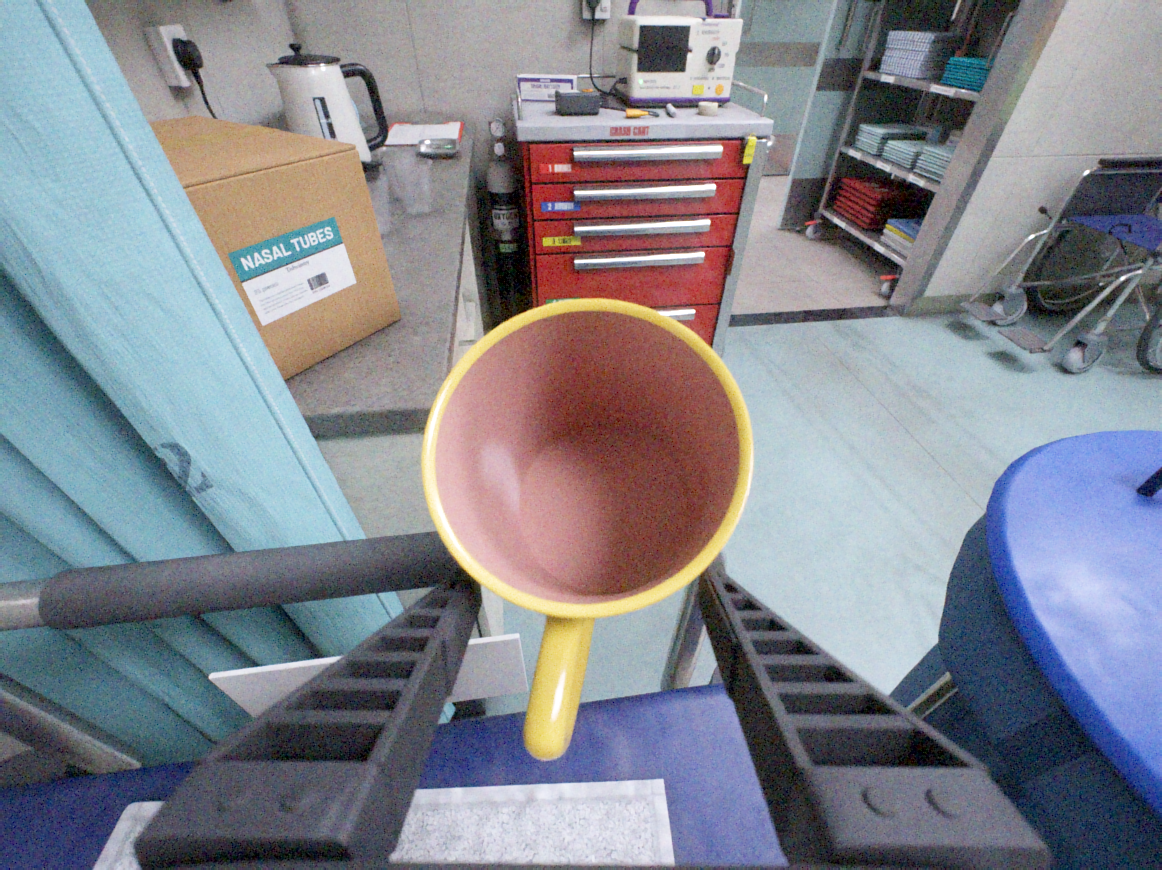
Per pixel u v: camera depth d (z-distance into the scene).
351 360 0.582
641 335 0.148
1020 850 0.070
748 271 2.895
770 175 4.486
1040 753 0.326
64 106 0.217
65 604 0.248
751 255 3.076
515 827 0.295
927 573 1.377
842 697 0.098
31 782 0.387
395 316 0.645
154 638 0.471
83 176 0.228
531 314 0.143
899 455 1.734
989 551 0.371
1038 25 1.760
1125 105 1.977
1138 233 1.953
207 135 0.543
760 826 0.300
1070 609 0.324
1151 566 0.343
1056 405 1.961
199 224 0.279
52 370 0.287
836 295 2.672
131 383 0.271
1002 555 0.362
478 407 0.155
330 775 0.079
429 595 0.131
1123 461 0.427
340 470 0.572
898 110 3.025
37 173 0.217
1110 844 0.289
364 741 0.091
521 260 1.704
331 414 0.509
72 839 0.291
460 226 0.924
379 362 0.579
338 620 0.463
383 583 0.267
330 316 0.566
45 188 0.220
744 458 0.126
